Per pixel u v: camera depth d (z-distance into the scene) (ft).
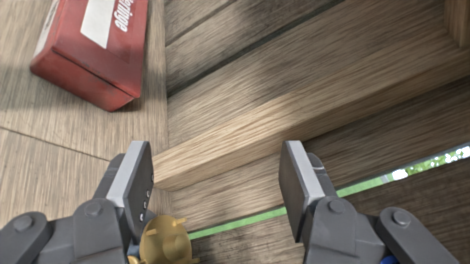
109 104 1.237
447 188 0.898
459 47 0.790
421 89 0.937
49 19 1.091
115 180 0.317
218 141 1.186
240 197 1.322
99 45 1.113
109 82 1.125
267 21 1.575
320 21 1.385
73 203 0.996
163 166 1.315
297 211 0.334
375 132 1.087
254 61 1.533
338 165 1.127
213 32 1.791
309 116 1.003
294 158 0.366
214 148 1.186
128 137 1.344
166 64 1.952
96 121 1.216
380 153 1.053
